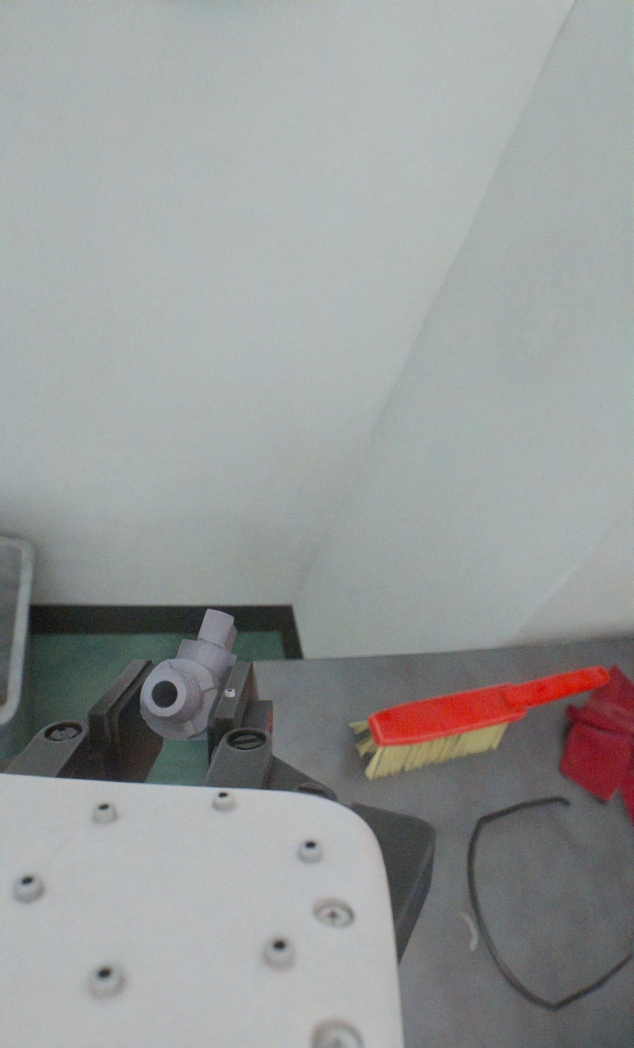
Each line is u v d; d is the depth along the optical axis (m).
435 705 0.467
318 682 0.516
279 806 0.089
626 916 0.442
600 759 0.537
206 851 0.075
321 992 0.053
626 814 0.517
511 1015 0.362
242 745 0.123
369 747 0.478
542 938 0.410
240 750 0.120
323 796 0.110
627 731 0.546
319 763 0.462
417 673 0.559
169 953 0.055
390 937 0.065
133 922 0.059
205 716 0.148
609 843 0.489
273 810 0.087
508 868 0.446
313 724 0.486
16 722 0.754
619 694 0.627
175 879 0.068
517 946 0.401
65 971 0.051
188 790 0.093
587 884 0.454
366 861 0.077
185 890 0.066
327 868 0.073
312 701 0.501
